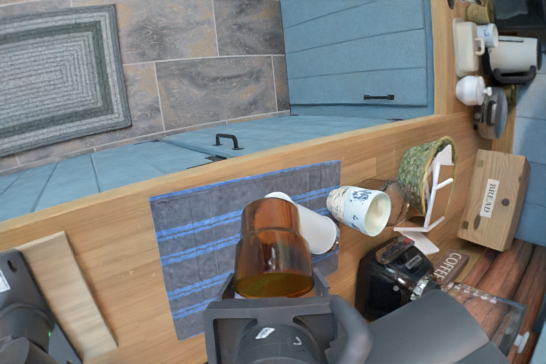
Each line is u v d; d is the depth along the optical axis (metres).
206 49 1.224
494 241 0.956
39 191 0.495
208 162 0.552
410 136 0.680
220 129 1.084
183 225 0.378
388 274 0.596
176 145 0.967
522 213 1.151
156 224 0.356
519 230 1.178
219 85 1.304
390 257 0.619
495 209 0.967
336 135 0.564
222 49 1.268
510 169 0.932
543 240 1.083
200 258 0.404
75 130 0.978
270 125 1.035
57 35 0.852
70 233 0.296
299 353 0.144
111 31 0.965
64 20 0.850
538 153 1.031
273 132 0.853
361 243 0.645
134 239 0.345
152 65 1.104
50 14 0.813
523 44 0.798
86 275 0.315
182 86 1.203
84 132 1.000
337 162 0.530
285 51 1.329
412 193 0.632
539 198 1.068
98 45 0.952
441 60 0.753
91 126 1.012
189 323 0.414
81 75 0.945
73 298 0.299
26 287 0.255
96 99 1.001
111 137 1.076
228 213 0.416
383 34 0.905
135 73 1.072
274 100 1.502
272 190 0.455
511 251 1.114
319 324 0.202
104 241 0.323
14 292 0.247
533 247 1.135
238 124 1.190
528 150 1.066
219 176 0.400
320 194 0.521
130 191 0.336
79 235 0.303
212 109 1.312
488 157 1.004
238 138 0.809
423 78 0.841
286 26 1.270
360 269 0.641
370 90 1.022
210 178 0.392
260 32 1.359
